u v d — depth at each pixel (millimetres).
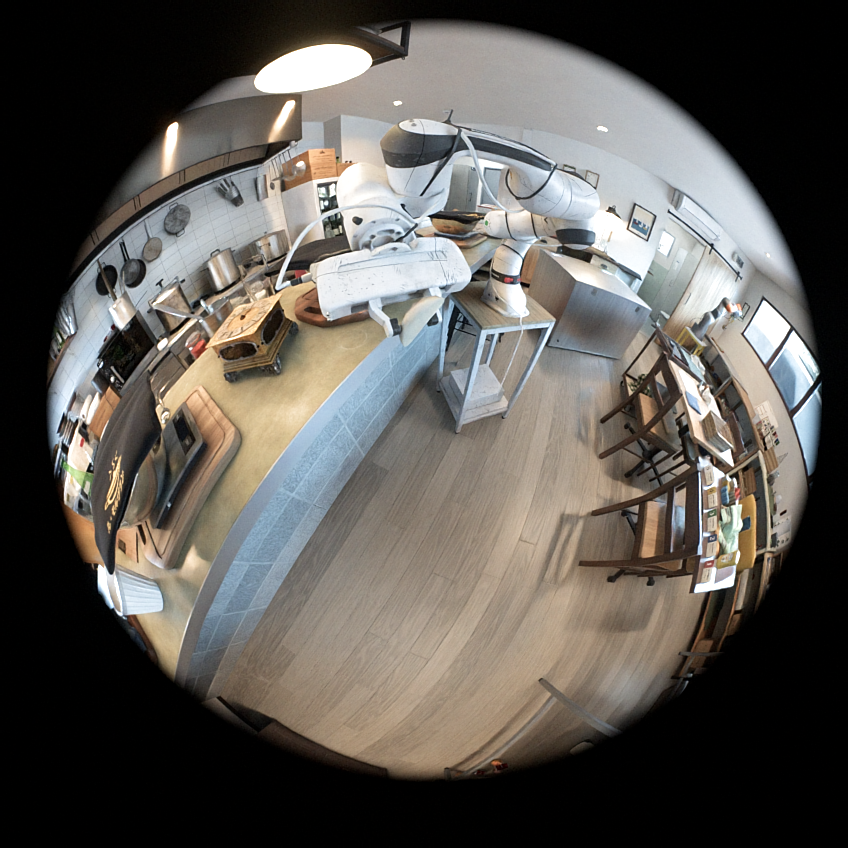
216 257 913
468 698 374
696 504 341
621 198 1304
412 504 1126
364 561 917
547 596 784
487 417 1478
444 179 204
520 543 992
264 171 924
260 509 227
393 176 194
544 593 798
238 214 1051
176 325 837
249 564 527
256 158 690
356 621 697
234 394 306
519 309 789
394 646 622
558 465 1270
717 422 555
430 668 537
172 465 169
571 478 1212
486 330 755
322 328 414
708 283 1125
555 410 1530
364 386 994
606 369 1862
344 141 1171
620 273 2123
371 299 230
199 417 248
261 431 268
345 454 1056
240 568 475
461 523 1069
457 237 810
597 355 1986
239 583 458
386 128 1363
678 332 1996
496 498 1154
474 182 3126
